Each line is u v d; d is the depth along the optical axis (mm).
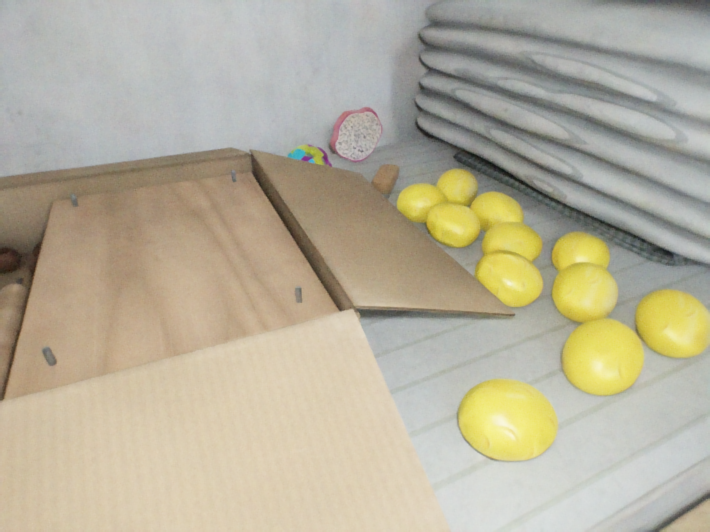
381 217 624
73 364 366
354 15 956
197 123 926
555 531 352
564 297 524
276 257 497
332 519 296
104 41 796
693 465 404
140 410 318
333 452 320
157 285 454
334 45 968
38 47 762
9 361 458
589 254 573
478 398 382
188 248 512
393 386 462
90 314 417
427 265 521
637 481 386
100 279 462
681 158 526
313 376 351
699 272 630
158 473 297
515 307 566
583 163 619
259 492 299
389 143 1144
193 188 644
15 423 303
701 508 447
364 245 513
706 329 465
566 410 438
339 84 1014
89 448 300
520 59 667
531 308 565
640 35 524
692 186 512
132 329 401
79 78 806
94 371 360
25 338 391
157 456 303
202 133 939
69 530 273
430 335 524
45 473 288
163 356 374
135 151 902
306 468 312
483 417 370
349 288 410
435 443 408
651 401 447
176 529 280
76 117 832
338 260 454
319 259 468
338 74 1002
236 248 512
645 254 656
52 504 279
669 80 509
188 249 510
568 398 450
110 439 305
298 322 409
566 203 658
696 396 453
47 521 274
